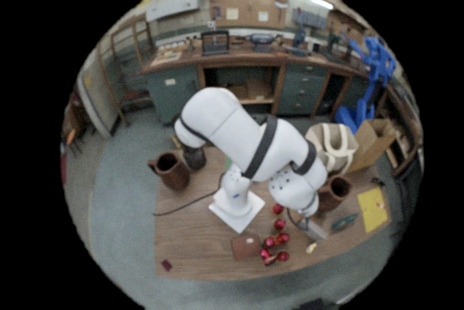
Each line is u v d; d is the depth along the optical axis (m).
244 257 0.525
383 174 1.598
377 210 0.619
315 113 2.120
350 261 1.035
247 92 1.937
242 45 1.499
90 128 1.999
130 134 1.885
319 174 0.270
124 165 1.602
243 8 1.242
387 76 1.022
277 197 0.296
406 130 1.461
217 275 0.491
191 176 0.737
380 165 1.683
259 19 1.381
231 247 0.562
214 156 0.805
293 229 0.605
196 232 0.590
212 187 0.709
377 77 1.030
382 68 0.936
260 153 0.253
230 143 0.253
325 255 0.526
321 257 0.523
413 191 1.189
